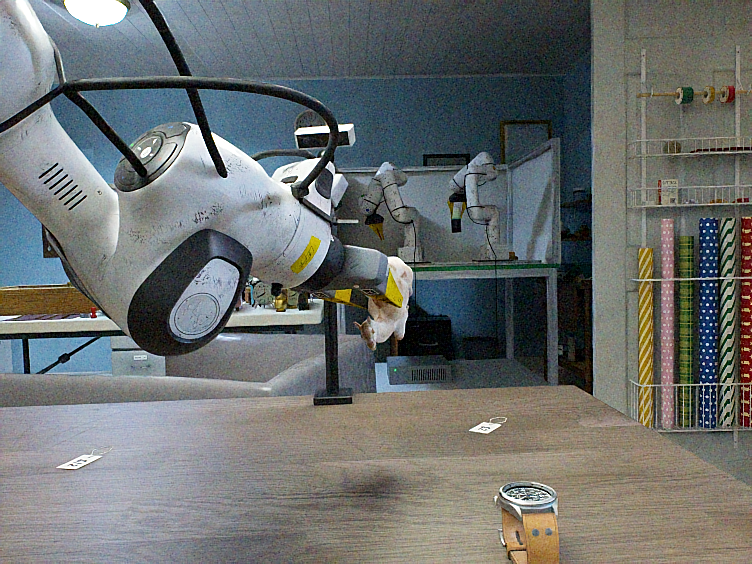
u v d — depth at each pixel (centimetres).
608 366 232.2
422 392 102.2
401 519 54.4
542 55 427.9
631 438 75.2
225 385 118.3
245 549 49.6
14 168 46.5
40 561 48.6
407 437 78.0
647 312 223.6
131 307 46.3
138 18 342.0
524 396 97.7
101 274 49.7
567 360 375.6
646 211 228.8
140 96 461.8
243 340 186.0
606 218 229.1
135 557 48.8
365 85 468.4
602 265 230.1
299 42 388.1
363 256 60.7
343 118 469.0
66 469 69.6
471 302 481.0
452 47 405.8
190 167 45.1
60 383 128.2
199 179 45.7
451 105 471.9
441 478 63.8
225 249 48.1
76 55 401.7
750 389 220.6
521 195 380.7
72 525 55.0
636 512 54.5
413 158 472.9
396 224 405.1
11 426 88.1
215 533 52.6
